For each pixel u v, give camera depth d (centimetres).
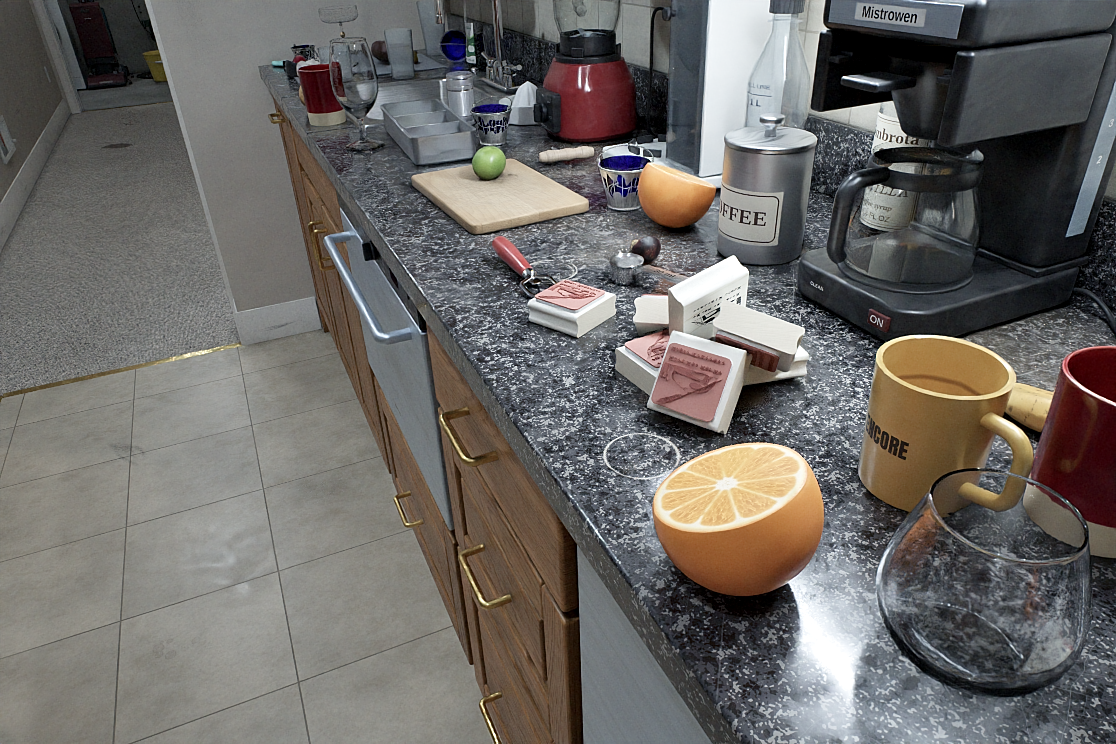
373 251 119.4
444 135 129.5
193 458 215.5
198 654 157.1
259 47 233.8
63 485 207.1
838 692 40.8
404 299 107.9
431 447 117.3
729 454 48.6
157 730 142.5
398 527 187.8
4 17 503.0
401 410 138.2
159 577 176.3
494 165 115.3
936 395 47.4
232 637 160.5
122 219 398.4
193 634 161.6
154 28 230.7
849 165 104.7
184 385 250.3
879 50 70.2
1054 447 48.2
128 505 198.9
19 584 176.0
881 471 52.6
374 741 138.9
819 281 78.2
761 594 46.8
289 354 265.7
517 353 73.8
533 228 103.1
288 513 193.8
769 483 43.9
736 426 62.1
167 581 175.1
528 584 82.0
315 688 149.1
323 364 258.8
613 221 104.3
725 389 59.6
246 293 266.2
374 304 137.3
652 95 146.5
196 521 192.5
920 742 38.2
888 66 67.3
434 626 161.0
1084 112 65.2
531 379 69.6
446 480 116.1
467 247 98.1
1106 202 75.1
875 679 41.4
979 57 57.5
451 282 88.8
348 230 145.7
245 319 269.0
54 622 165.9
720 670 42.3
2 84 453.7
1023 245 74.3
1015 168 73.1
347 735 140.2
